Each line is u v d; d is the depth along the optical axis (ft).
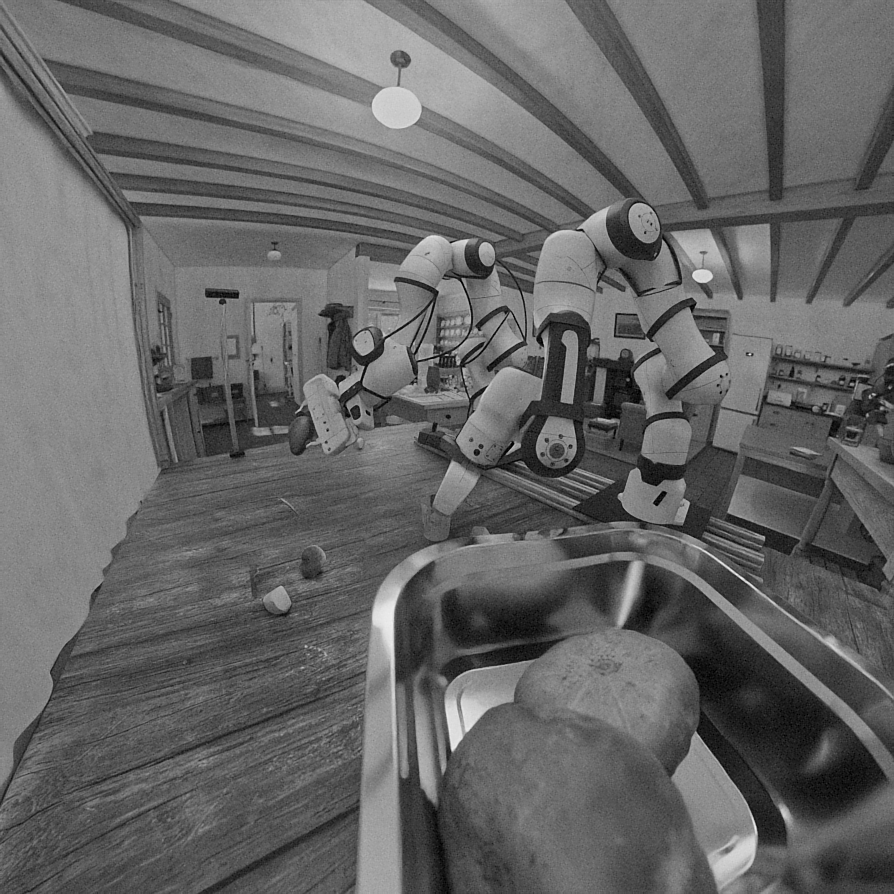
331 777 0.676
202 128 3.715
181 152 4.034
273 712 0.844
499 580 1.115
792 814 0.432
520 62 3.014
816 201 3.906
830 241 5.428
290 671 1.026
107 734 0.594
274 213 7.927
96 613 1.007
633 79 2.800
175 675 0.867
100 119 2.834
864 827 0.289
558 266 1.443
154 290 8.255
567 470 1.514
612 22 2.137
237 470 2.970
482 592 1.112
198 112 3.131
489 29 2.518
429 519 1.998
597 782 0.313
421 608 0.944
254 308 22.524
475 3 2.180
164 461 2.829
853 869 0.254
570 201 7.073
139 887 0.327
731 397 12.519
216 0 1.798
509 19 2.360
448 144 5.254
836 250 5.382
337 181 6.292
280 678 0.985
